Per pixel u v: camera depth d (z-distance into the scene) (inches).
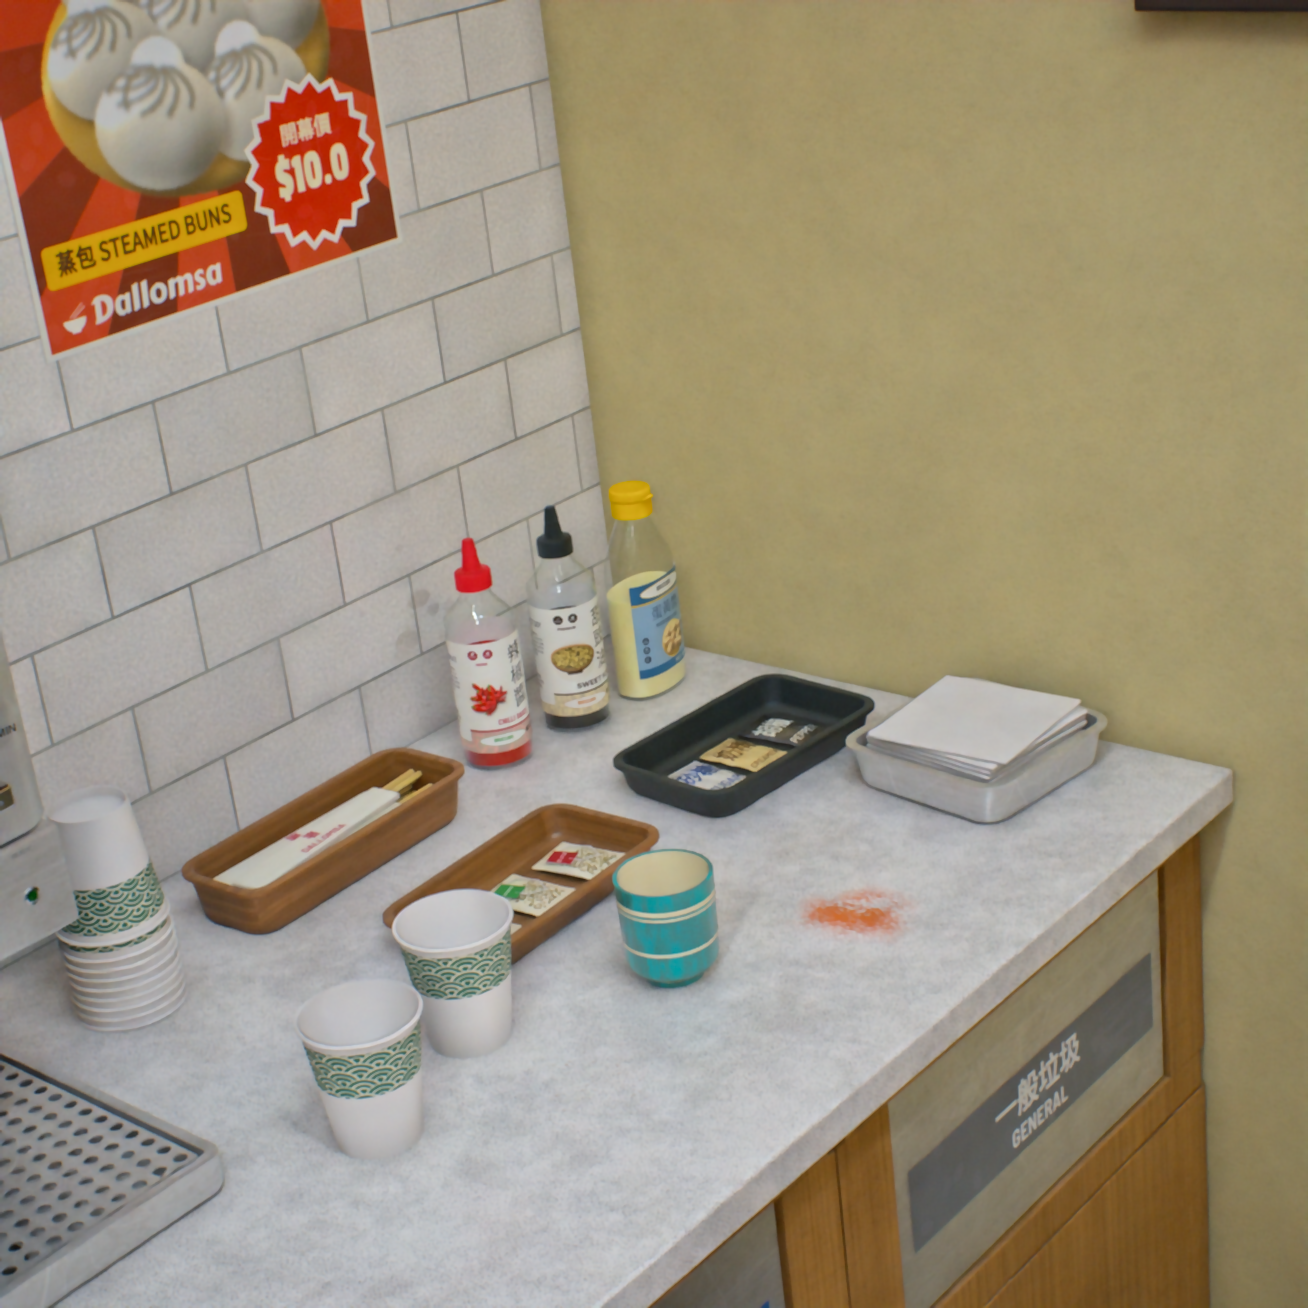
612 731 79.86
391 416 77.28
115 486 69.21
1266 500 68.25
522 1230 54.78
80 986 64.84
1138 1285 76.38
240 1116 60.49
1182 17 64.40
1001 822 70.80
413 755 75.72
